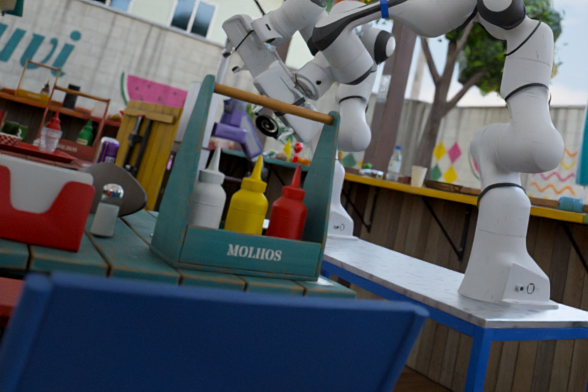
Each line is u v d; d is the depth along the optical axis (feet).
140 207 3.619
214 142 17.249
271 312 1.791
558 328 3.633
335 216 6.140
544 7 33.138
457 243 9.960
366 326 2.029
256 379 1.815
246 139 12.670
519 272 3.994
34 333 1.381
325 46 4.687
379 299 10.993
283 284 2.942
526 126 4.182
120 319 1.516
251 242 2.993
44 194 2.474
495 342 8.601
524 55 4.465
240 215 3.102
